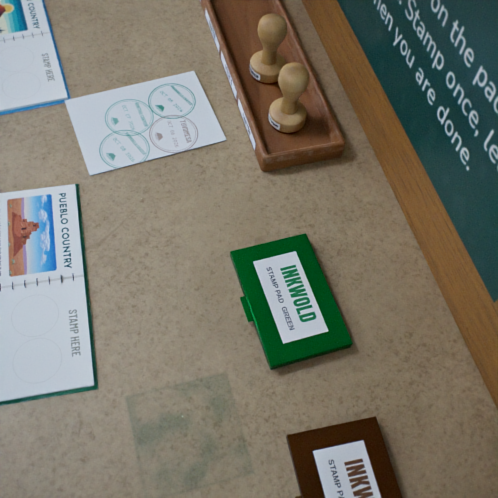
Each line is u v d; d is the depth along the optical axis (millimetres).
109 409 511
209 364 535
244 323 556
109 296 561
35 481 480
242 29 735
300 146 652
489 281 501
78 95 677
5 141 640
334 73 717
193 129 661
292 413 518
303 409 521
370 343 554
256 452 501
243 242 597
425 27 517
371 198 632
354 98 681
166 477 487
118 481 484
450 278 560
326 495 476
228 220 609
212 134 659
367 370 541
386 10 574
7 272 562
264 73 681
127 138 649
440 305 577
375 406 526
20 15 726
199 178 632
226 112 678
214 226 604
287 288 561
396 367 544
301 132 662
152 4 756
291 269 571
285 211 618
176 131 658
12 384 512
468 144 491
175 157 643
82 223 596
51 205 600
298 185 635
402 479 497
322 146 633
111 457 492
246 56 713
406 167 598
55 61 693
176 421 509
